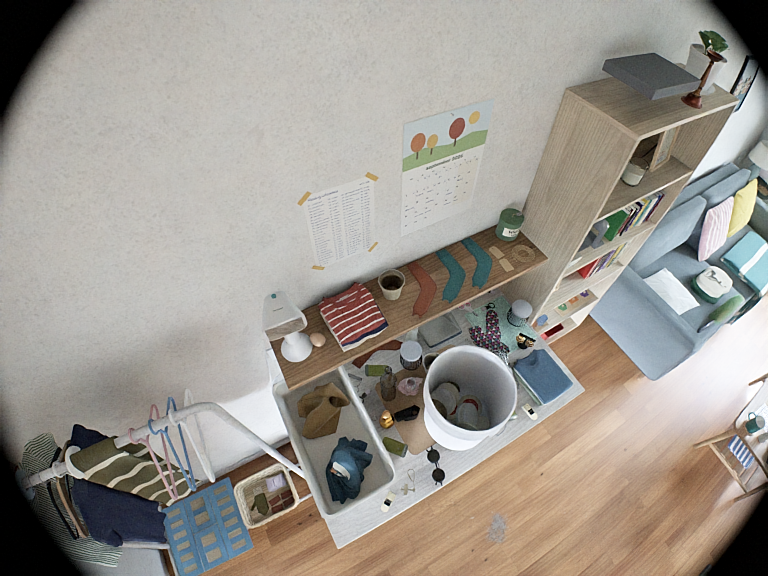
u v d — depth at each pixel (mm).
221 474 2060
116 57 529
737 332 2624
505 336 1727
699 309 2234
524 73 1005
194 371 1246
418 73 847
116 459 864
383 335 1241
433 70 860
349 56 737
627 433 2214
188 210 807
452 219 1363
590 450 2162
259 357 1388
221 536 1793
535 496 2021
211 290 1019
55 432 1086
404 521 1956
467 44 849
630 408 2308
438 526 1940
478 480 2079
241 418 1685
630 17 1027
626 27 1053
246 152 780
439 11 753
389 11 704
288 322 950
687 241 2624
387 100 861
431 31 781
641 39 1129
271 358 1416
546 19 897
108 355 985
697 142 1415
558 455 2152
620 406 2318
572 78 1116
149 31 529
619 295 2247
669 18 1110
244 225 918
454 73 895
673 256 2502
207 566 1704
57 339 850
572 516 1951
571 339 2610
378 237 1221
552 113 1198
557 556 1834
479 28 830
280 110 750
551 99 1143
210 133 710
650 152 1546
